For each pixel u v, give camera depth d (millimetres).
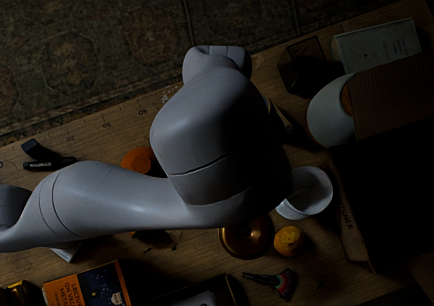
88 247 856
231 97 217
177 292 842
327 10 1641
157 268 850
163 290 847
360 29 842
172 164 245
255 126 228
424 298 1560
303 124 864
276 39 1637
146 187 340
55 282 794
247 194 244
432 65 629
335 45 854
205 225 278
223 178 237
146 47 1646
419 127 720
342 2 1642
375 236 608
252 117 226
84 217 355
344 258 843
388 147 849
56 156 871
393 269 840
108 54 1647
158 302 841
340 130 743
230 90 219
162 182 343
